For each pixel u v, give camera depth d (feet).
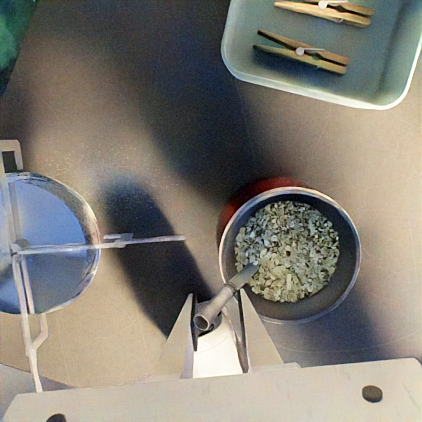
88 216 0.978
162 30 1.104
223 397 0.455
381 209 1.185
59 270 0.947
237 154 1.158
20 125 1.142
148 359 1.255
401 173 1.169
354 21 1.061
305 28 1.097
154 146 1.153
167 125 1.144
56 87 1.126
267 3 1.086
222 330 1.018
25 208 0.923
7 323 1.233
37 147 1.151
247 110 1.139
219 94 1.132
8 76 1.106
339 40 1.102
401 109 1.141
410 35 1.000
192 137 1.150
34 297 0.957
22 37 1.087
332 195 1.178
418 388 0.438
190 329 0.705
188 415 0.437
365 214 1.188
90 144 1.151
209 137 1.150
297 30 1.097
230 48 1.088
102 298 1.223
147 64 1.118
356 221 1.191
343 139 1.153
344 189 1.176
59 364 1.255
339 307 1.232
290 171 1.167
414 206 1.185
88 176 1.165
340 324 1.240
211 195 1.176
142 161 1.159
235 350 1.046
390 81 1.050
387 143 1.156
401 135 1.153
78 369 1.258
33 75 1.121
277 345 1.250
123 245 0.914
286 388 0.458
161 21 1.101
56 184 0.965
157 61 1.117
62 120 1.140
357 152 1.159
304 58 1.074
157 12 1.097
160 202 1.178
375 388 0.436
